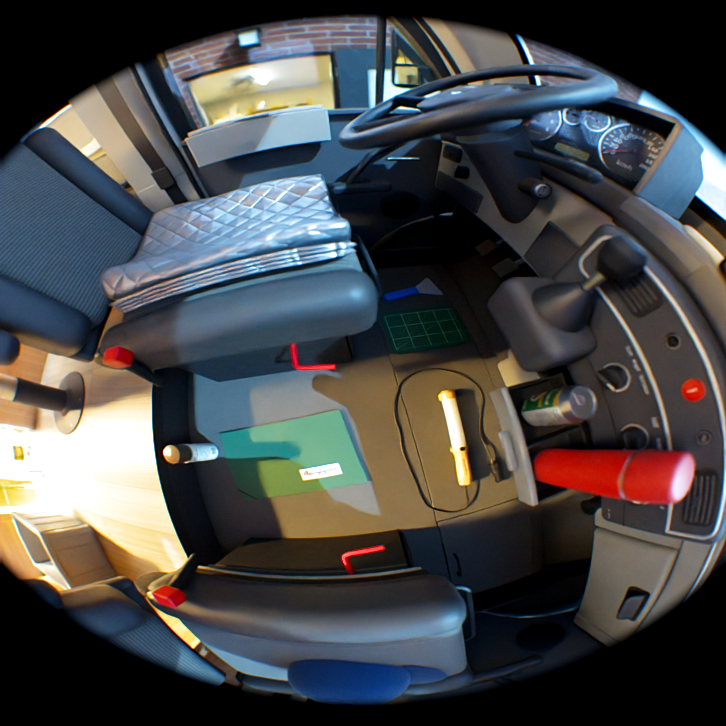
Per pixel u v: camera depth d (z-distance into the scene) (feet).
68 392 1.459
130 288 0.746
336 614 0.374
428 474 1.711
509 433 1.001
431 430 1.872
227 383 2.085
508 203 0.977
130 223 0.989
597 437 0.813
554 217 0.844
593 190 0.513
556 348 0.780
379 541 1.301
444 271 2.620
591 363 0.846
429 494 1.635
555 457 0.808
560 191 0.690
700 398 0.295
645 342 0.536
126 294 0.784
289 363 1.896
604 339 0.745
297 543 1.342
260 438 1.841
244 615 0.308
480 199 1.324
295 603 0.438
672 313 0.389
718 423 0.207
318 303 0.864
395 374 2.092
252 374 2.019
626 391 0.653
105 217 0.751
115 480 1.184
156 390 1.611
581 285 0.659
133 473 1.238
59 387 1.538
